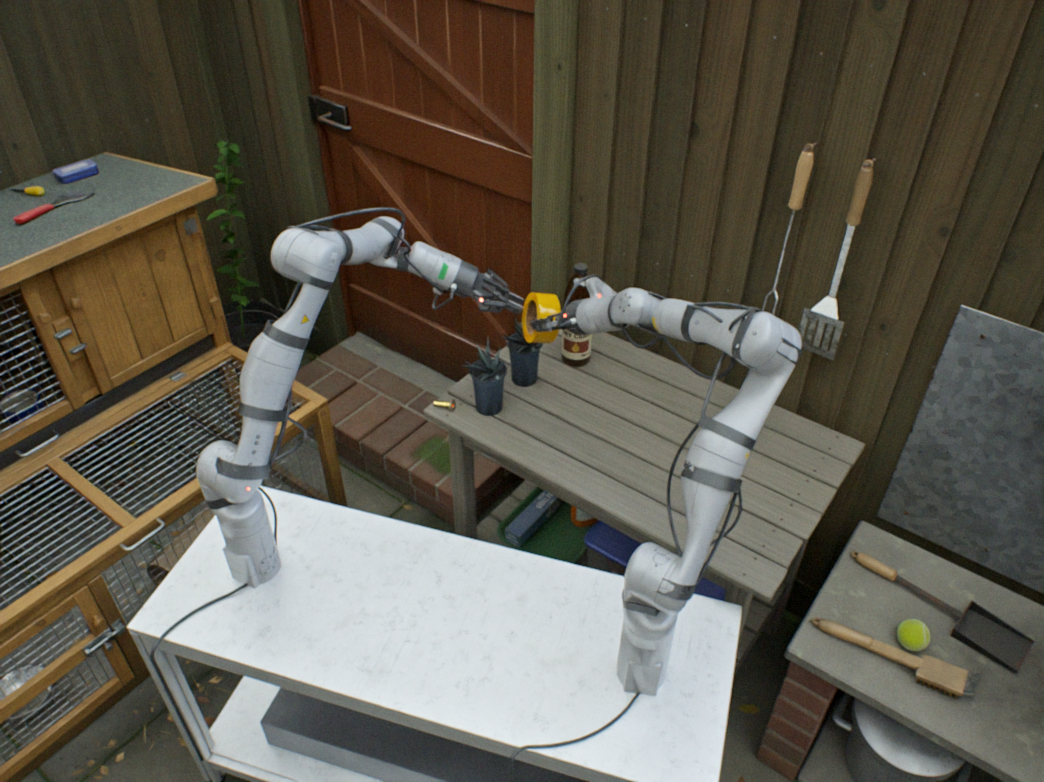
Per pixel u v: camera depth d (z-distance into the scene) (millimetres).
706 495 1325
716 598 1990
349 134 2599
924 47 1481
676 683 1543
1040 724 1652
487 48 2137
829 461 1899
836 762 2057
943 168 1566
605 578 1726
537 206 2199
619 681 1544
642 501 1793
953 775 2035
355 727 1884
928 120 1533
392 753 1839
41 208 2147
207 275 2429
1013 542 1846
